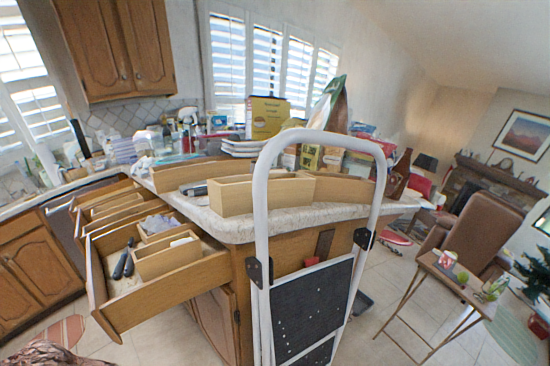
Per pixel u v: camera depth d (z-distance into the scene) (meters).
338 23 0.932
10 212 0.734
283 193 0.357
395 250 2.160
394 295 1.656
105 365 0.912
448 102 1.875
